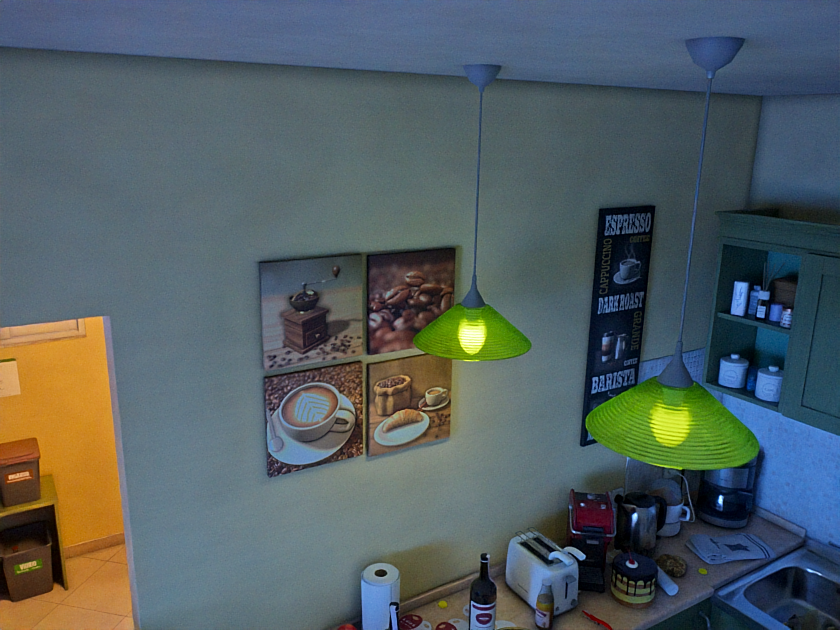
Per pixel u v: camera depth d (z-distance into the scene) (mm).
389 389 2167
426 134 2054
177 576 1954
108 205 1648
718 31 1090
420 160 2063
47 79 1527
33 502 3731
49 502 3743
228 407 1920
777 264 2839
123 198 1661
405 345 2161
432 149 2076
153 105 1650
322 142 1891
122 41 1345
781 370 2679
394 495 2295
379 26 1095
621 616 2410
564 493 2739
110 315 1705
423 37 1217
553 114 2286
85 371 4012
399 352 2178
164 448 1851
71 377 3979
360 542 2265
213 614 2041
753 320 2655
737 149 2822
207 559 1991
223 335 1867
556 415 2615
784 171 2795
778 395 2632
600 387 2682
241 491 1999
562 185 2375
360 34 1191
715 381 2850
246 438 1970
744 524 2955
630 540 2716
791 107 2741
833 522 2793
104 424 4134
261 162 1816
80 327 3950
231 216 1806
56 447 4022
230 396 1916
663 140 2585
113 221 1661
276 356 1942
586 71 1838
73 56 1543
